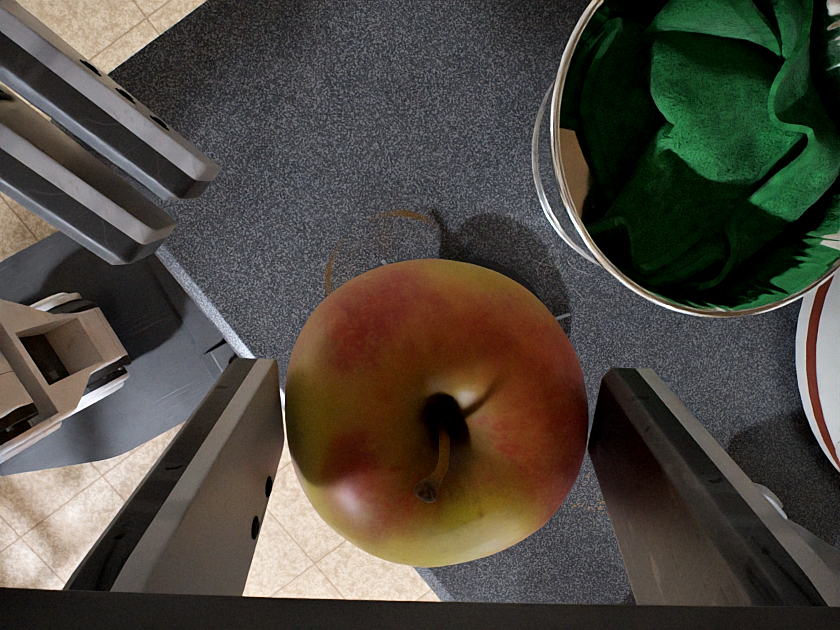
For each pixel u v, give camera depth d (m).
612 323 0.445
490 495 0.092
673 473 0.074
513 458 0.092
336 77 0.401
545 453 0.093
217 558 0.074
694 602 0.066
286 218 0.410
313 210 0.411
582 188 0.414
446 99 0.411
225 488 0.076
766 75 0.372
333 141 0.407
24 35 0.077
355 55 0.401
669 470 0.075
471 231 0.425
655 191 0.378
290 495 1.376
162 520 0.061
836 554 0.455
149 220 0.093
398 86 0.407
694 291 0.384
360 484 0.090
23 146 0.081
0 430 0.641
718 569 0.061
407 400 0.093
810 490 0.483
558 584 0.468
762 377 0.465
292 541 1.391
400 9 0.400
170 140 0.086
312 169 0.407
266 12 0.391
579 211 0.415
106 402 1.138
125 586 0.053
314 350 0.097
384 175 0.413
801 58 0.353
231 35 0.391
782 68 0.351
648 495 0.080
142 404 1.146
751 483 0.070
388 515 0.091
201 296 0.410
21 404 0.676
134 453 1.324
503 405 0.093
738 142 0.374
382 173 0.413
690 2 0.350
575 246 0.431
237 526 0.082
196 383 1.152
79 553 1.339
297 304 0.418
